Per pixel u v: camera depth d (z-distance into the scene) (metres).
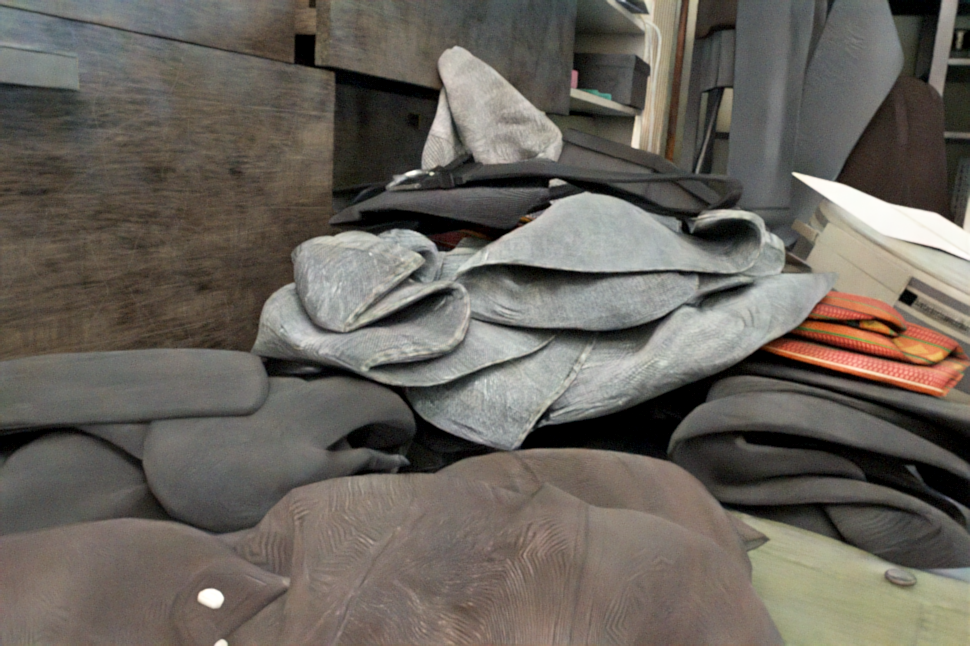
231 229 0.675
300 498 0.248
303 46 1.042
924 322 0.669
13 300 0.496
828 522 0.426
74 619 0.184
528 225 0.535
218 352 0.494
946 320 0.661
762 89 2.069
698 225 0.552
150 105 0.576
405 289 0.503
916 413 0.479
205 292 0.655
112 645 0.186
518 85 1.281
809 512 0.436
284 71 0.712
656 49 2.864
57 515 0.321
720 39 2.239
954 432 0.472
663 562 0.249
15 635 0.179
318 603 0.212
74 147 0.522
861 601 0.342
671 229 0.615
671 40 2.851
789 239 2.030
